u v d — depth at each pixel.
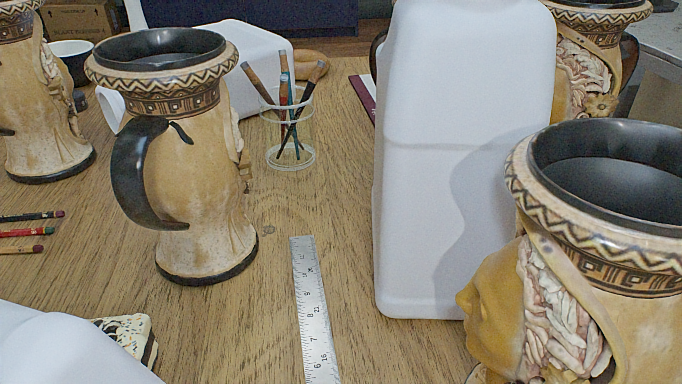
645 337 0.209
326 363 0.366
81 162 0.599
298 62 0.838
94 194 0.561
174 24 3.397
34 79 0.522
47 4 3.386
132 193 0.333
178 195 0.368
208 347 0.382
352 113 0.743
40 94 0.531
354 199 0.550
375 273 0.411
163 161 0.357
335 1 3.434
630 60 0.546
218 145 0.374
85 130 0.698
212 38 0.384
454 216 0.331
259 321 0.403
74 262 0.465
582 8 0.453
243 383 0.355
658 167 0.243
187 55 0.399
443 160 0.305
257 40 0.714
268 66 0.702
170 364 0.369
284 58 0.588
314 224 0.512
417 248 0.350
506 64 0.271
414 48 0.271
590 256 0.203
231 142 0.379
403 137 0.295
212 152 0.370
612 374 0.221
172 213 0.385
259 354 0.376
